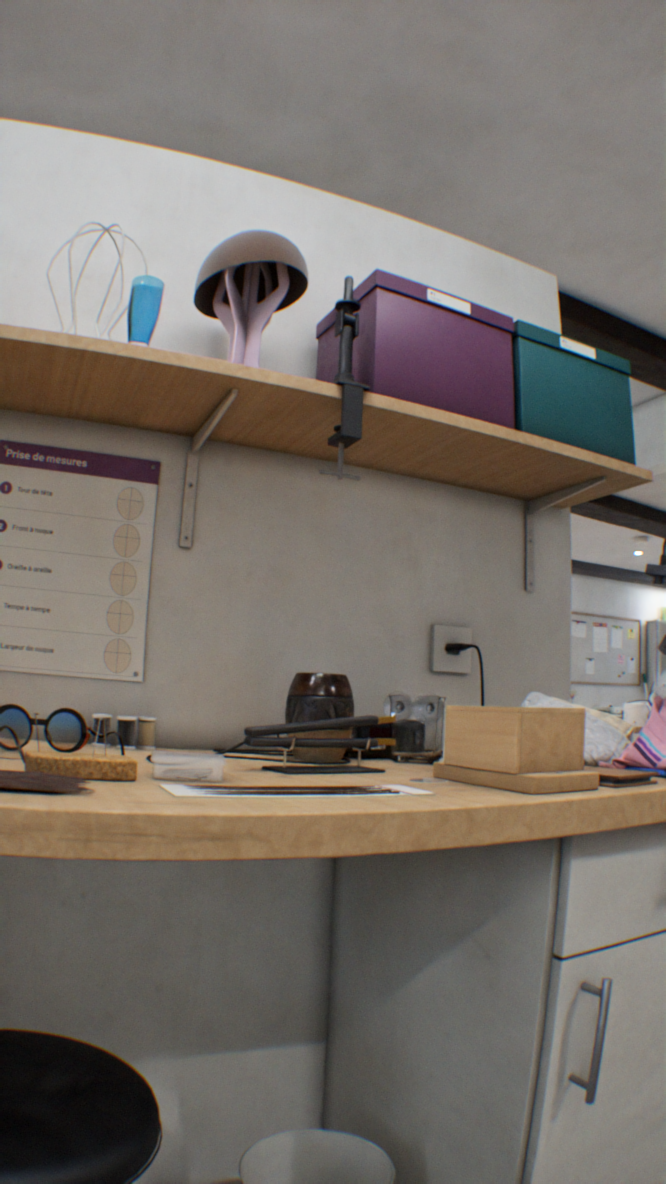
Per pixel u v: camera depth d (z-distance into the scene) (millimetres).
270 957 1212
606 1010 719
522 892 818
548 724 795
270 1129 1160
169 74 1447
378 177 1852
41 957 1046
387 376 1137
